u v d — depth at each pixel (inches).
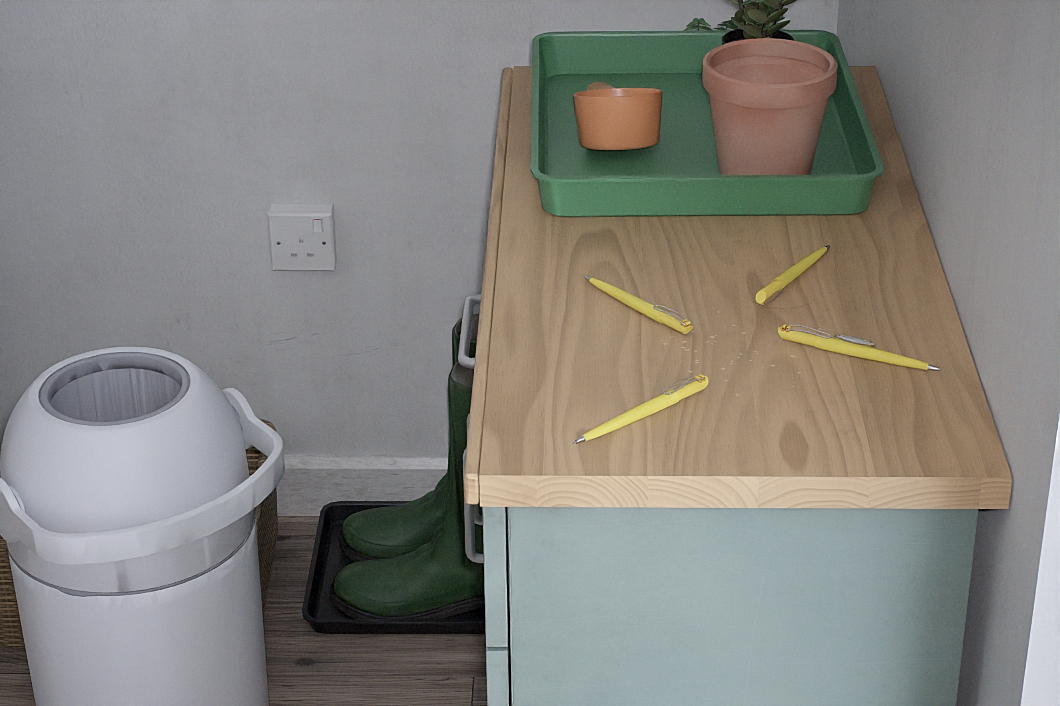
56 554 84.81
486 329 68.80
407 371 113.73
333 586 109.66
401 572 108.40
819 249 73.14
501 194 78.25
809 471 60.90
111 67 105.42
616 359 66.92
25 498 86.86
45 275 111.36
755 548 62.88
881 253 73.45
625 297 69.94
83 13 104.04
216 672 91.55
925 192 76.49
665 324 68.63
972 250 67.21
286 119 106.59
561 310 69.92
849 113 81.78
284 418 115.39
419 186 108.25
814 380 65.60
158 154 107.72
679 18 103.40
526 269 72.64
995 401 63.39
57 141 107.50
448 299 111.48
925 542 62.62
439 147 107.14
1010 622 61.08
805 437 62.58
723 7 103.07
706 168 79.83
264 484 88.84
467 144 107.02
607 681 65.50
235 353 113.43
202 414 87.86
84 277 111.36
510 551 63.17
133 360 91.43
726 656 64.90
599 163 80.35
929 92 75.67
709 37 88.19
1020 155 59.86
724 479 60.77
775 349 67.39
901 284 71.34
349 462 116.24
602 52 88.47
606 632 64.56
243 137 107.14
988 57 64.64
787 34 85.55
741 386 65.31
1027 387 58.83
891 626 64.18
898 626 64.18
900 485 60.72
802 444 62.23
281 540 115.70
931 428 62.96
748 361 66.71
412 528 112.37
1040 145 57.24
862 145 78.57
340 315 112.12
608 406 64.31
